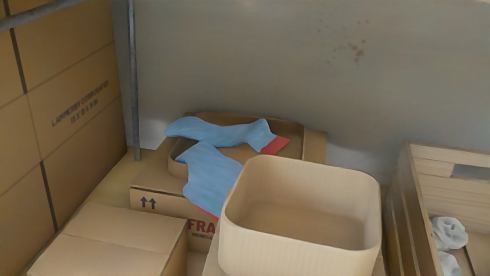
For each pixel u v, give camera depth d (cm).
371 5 94.3
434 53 96.4
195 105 114.0
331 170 61.0
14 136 72.1
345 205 63.1
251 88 108.7
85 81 91.5
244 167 59.1
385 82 101.5
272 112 110.7
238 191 57.2
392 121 105.6
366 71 101.2
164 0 102.6
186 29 104.9
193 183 77.7
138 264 60.1
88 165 96.9
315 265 48.0
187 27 104.6
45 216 83.4
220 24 102.7
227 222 49.1
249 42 103.4
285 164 62.4
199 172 78.9
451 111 101.7
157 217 68.9
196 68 109.1
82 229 65.5
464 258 86.9
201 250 84.6
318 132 103.2
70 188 90.8
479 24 91.9
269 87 107.7
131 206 82.8
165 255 61.9
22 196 76.0
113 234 65.0
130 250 62.3
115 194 99.7
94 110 96.6
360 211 62.2
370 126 107.3
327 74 103.3
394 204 86.8
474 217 92.2
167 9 103.5
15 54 70.0
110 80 102.1
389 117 105.3
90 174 98.3
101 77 97.8
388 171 112.1
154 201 81.2
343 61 101.1
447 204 92.0
